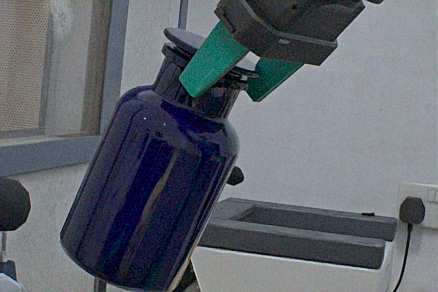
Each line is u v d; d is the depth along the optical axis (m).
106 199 0.822
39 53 2.059
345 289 1.657
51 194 1.555
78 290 1.702
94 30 1.709
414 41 2.029
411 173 2.045
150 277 0.835
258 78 0.859
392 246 1.916
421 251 2.047
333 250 1.657
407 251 2.028
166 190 0.811
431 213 2.028
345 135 2.075
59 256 1.610
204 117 0.820
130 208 0.815
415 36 2.028
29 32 2.063
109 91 1.720
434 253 2.041
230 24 0.753
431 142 2.031
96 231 0.826
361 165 2.070
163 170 0.806
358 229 1.941
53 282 1.598
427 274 2.046
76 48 1.719
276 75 0.849
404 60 2.036
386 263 1.784
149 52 1.905
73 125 1.728
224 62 0.776
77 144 1.615
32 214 1.497
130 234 0.819
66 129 1.731
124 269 0.826
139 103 0.817
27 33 2.064
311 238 1.665
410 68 2.034
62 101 1.731
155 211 0.815
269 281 1.684
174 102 0.817
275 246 1.678
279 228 1.711
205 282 1.708
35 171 1.491
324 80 2.080
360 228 1.940
